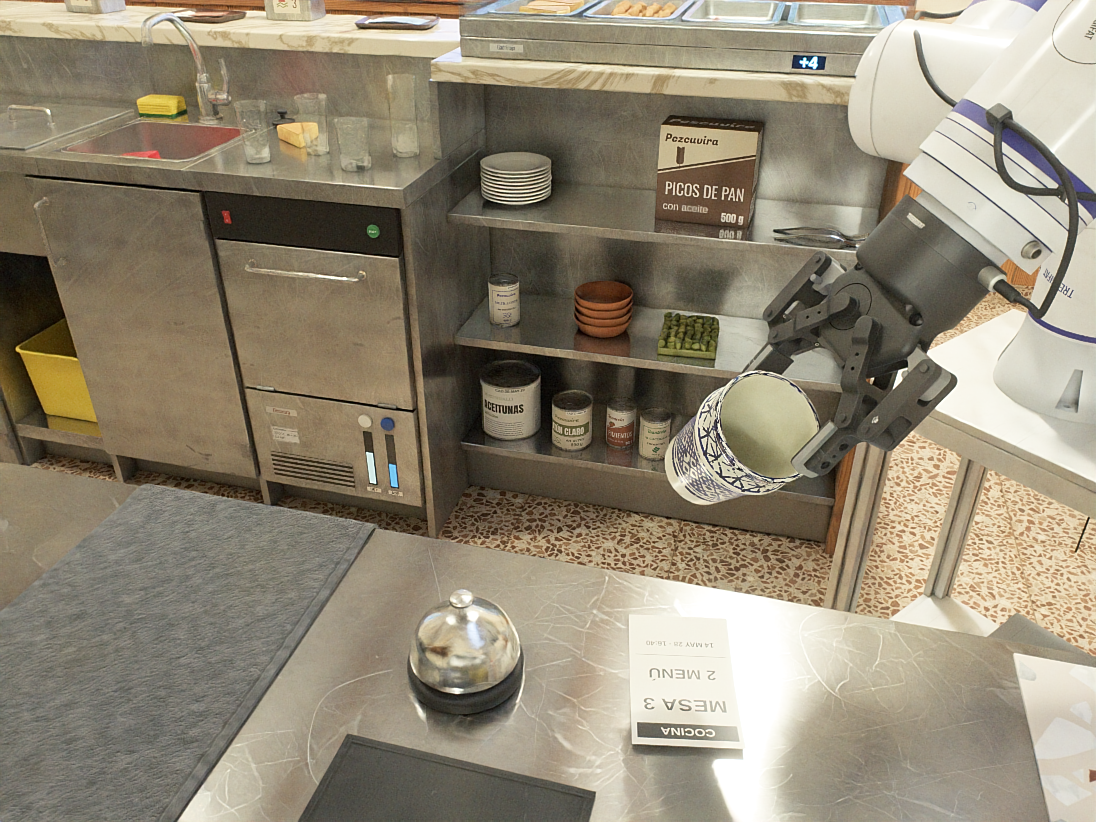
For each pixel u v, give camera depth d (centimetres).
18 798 59.0
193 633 71.6
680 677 68.2
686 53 174.4
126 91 238.3
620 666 69.2
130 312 210.1
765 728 64.3
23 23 229.4
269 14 228.3
